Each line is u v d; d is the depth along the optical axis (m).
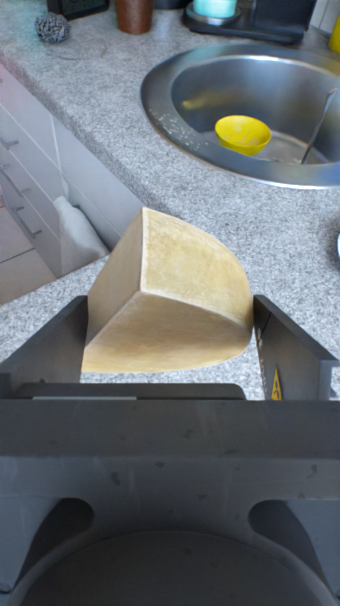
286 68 0.732
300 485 0.058
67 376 0.129
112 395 0.084
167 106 0.589
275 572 0.057
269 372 0.134
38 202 1.049
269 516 0.065
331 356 0.091
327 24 0.803
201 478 0.058
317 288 0.393
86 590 0.052
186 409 0.071
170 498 0.059
